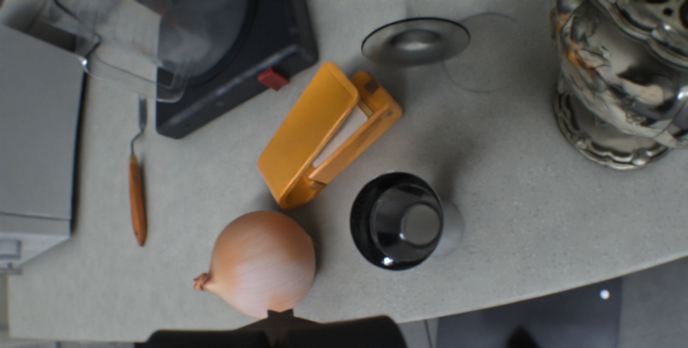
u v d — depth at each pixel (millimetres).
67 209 479
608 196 179
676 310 719
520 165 208
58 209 465
